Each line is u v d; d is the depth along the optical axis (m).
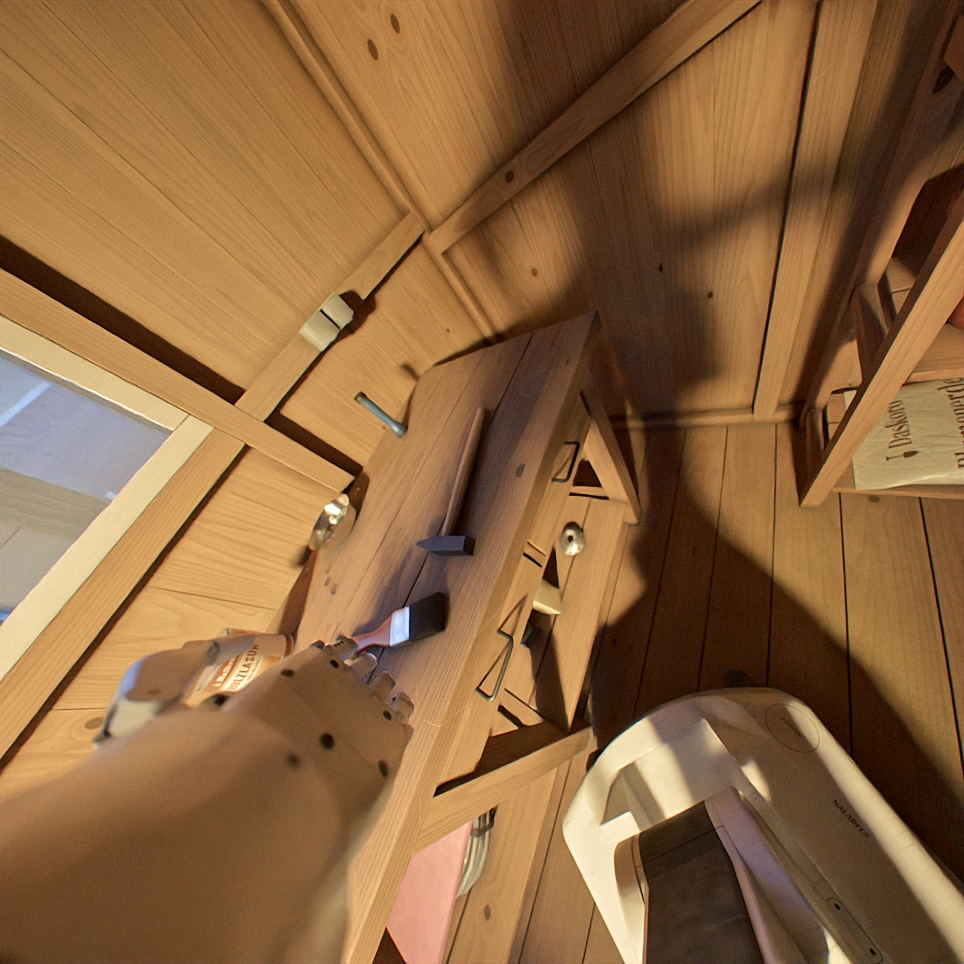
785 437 0.953
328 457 0.763
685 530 0.995
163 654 0.114
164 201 0.499
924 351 0.407
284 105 0.616
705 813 0.329
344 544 0.633
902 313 0.396
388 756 0.112
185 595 0.567
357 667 0.171
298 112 0.637
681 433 1.188
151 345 0.505
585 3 0.458
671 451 1.175
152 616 0.533
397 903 0.650
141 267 0.488
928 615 0.607
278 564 0.693
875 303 0.540
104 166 0.446
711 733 0.531
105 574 0.463
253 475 0.641
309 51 0.610
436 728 0.294
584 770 0.820
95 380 0.446
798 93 0.453
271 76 0.594
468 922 0.639
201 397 0.537
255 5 0.563
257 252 0.609
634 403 1.238
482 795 0.433
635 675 0.869
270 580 0.682
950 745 0.518
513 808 0.706
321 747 0.093
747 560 0.850
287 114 0.622
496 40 0.527
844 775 0.387
